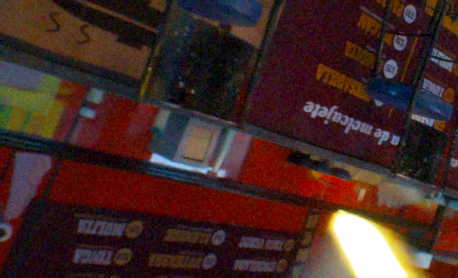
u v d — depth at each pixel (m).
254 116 1.965
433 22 2.468
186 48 1.260
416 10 2.492
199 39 1.281
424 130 2.034
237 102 1.411
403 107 2.211
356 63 2.277
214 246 4.219
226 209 4.255
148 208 3.752
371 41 2.320
